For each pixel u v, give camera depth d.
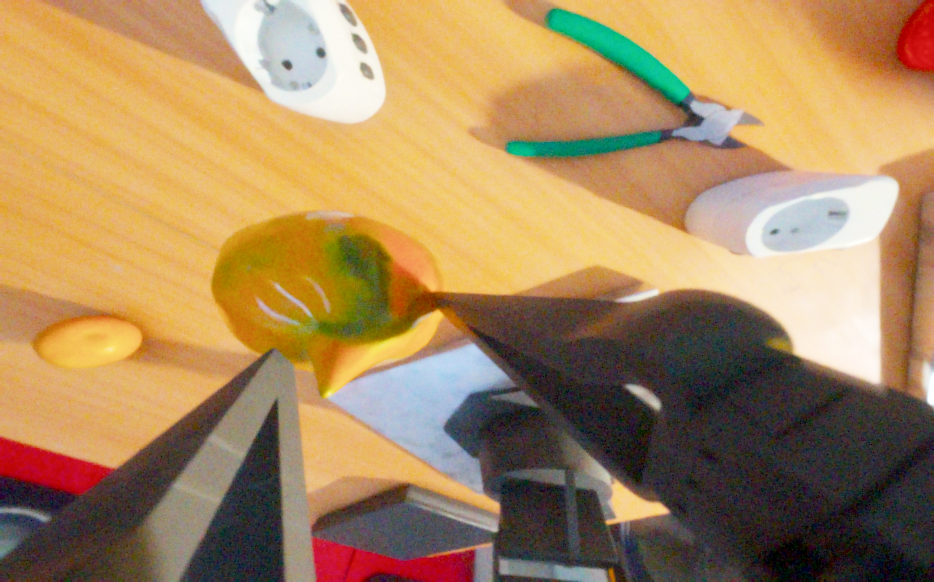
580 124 0.190
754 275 0.243
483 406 0.334
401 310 0.085
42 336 0.277
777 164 0.195
